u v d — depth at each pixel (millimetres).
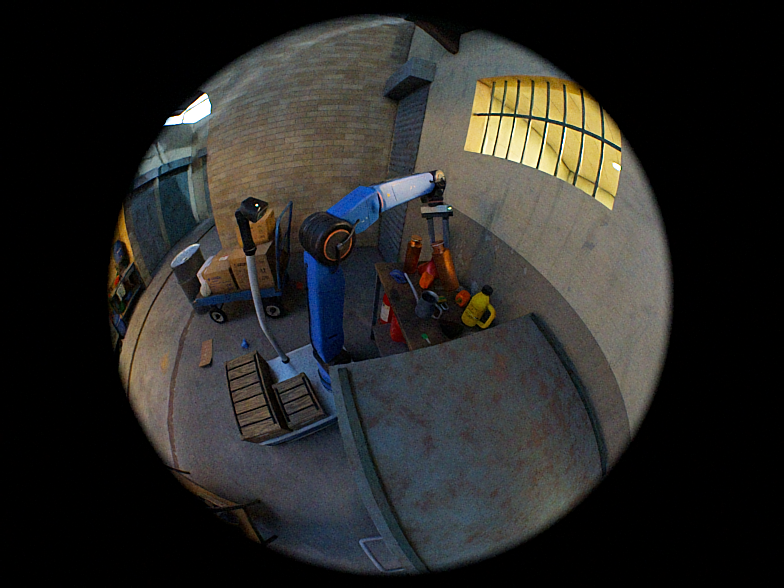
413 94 1000
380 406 312
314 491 570
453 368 394
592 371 305
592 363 313
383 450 245
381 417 295
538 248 555
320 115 1239
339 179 1942
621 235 177
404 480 199
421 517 130
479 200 818
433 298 806
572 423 234
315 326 574
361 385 340
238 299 1207
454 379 372
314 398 793
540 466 170
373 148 1763
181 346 945
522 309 674
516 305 707
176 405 497
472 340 463
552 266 504
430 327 774
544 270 544
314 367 1042
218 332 1261
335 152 1668
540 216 508
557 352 436
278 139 1269
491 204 748
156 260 1596
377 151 1805
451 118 767
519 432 261
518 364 410
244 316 1490
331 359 708
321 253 386
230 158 1113
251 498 307
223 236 1761
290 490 517
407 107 1176
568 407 281
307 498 507
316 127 1345
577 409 265
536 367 401
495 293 831
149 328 751
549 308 535
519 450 224
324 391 939
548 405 302
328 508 482
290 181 1727
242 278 1167
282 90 757
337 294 530
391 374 369
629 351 151
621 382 151
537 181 463
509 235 691
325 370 720
